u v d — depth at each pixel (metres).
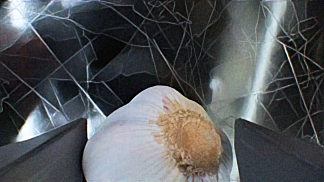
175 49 0.121
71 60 0.118
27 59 0.116
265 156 0.082
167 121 0.095
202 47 0.122
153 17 0.115
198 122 0.102
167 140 0.091
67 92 0.123
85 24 0.113
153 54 0.121
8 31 0.111
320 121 0.145
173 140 0.090
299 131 0.146
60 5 0.109
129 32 0.116
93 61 0.119
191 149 0.096
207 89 0.130
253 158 0.091
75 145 0.097
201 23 0.118
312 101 0.139
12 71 0.117
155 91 0.109
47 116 0.127
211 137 0.101
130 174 0.086
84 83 0.122
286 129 0.144
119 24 0.114
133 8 0.112
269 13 0.119
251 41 0.123
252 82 0.131
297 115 0.142
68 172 0.091
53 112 0.126
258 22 0.120
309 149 0.071
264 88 0.133
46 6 0.109
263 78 0.131
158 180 0.085
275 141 0.079
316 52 0.129
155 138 0.091
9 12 0.108
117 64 0.121
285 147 0.073
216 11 0.117
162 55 0.121
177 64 0.124
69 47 0.116
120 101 0.128
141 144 0.090
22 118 0.126
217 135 0.102
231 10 0.117
